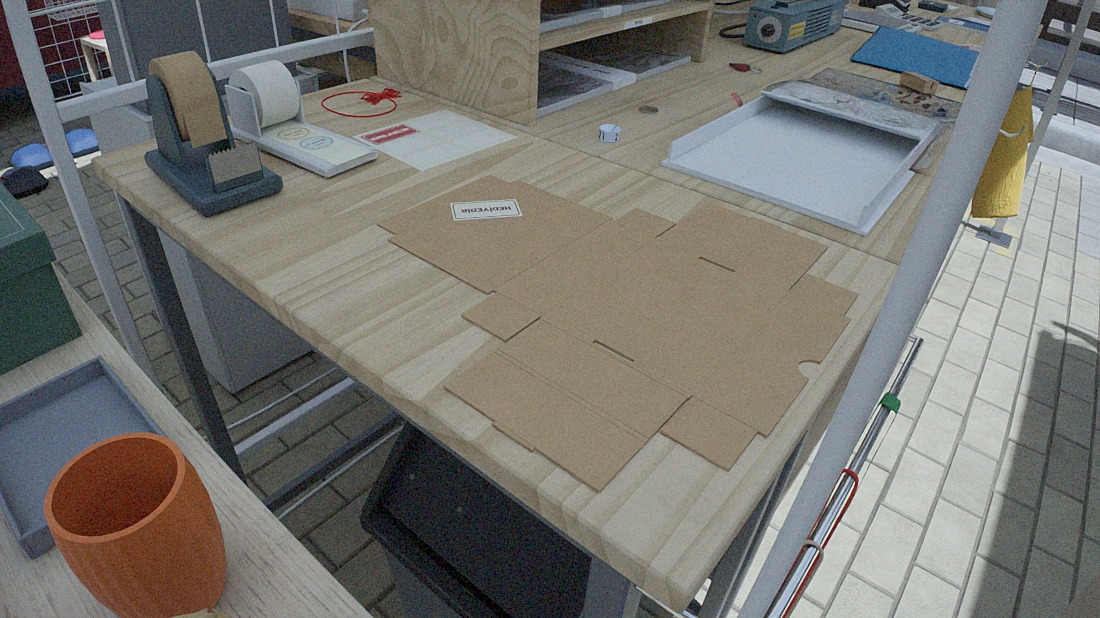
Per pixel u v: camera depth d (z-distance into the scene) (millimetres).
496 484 382
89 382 373
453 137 719
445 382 392
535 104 749
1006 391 1520
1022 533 1174
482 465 357
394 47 851
